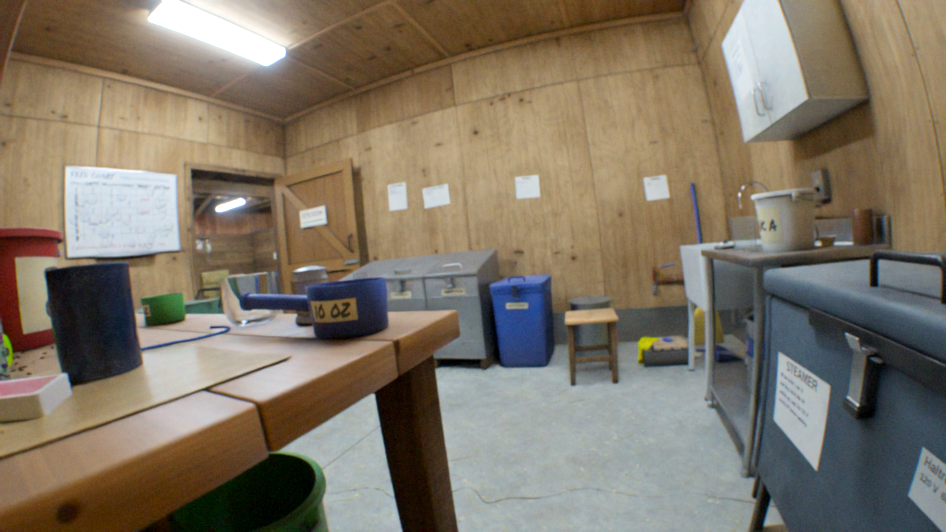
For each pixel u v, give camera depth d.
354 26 2.753
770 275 0.705
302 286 0.478
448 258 3.424
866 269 0.519
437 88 3.634
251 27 2.430
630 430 1.660
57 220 1.968
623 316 3.154
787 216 1.050
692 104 2.774
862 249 0.877
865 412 0.324
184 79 2.879
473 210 3.598
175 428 0.158
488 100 3.451
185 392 0.211
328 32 2.768
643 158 2.986
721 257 1.367
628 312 3.136
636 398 2.005
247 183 7.785
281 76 3.353
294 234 4.250
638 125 2.972
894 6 0.537
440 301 3.021
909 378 0.254
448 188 3.675
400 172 3.861
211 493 0.464
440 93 3.626
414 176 3.803
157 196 2.854
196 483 0.151
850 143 0.991
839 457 0.384
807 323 0.539
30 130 1.686
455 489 1.388
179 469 0.144
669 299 2.996
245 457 0.184
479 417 2.071
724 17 1.908
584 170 3.186
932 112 0.529
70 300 0.218
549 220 3.339
